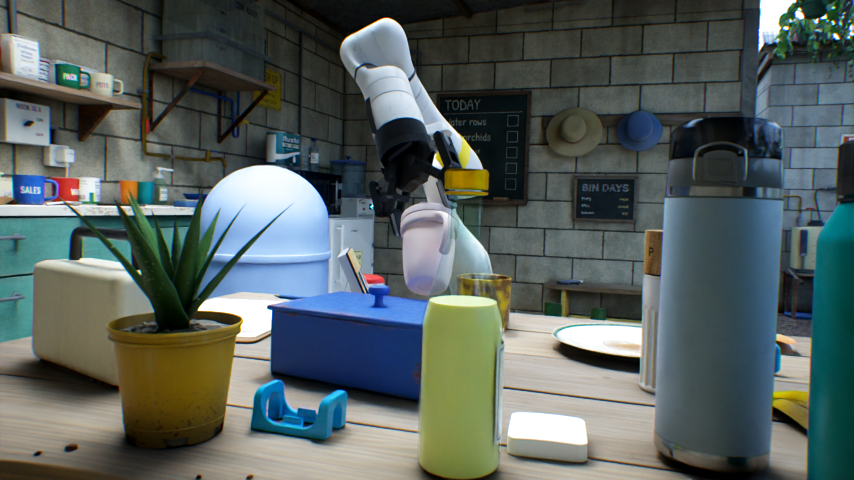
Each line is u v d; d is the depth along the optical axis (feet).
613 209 13.556
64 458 1.425
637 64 13.362
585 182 13.723
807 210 18.845
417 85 3.187
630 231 13.497
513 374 2.239
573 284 13.149
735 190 1.362
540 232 14.097
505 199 14.057
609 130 13.575
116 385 1.950
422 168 2.570
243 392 1.951
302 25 13.481
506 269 14.364
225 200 6.634
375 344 1.953
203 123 10.498
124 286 1.909
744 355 1.371
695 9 12.979
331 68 14.836
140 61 9.108
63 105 7.912
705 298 1.391
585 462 1.477
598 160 13.663
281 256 6.599
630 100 13.426
